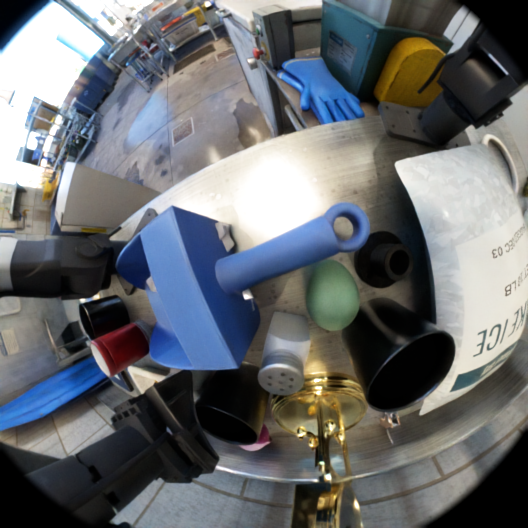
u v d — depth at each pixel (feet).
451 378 0.221
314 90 0.780
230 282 0.437
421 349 0.327
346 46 0.460
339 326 0.406
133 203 3.320
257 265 0.416
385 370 0.404
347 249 0.362
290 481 0.311
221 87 3.718
